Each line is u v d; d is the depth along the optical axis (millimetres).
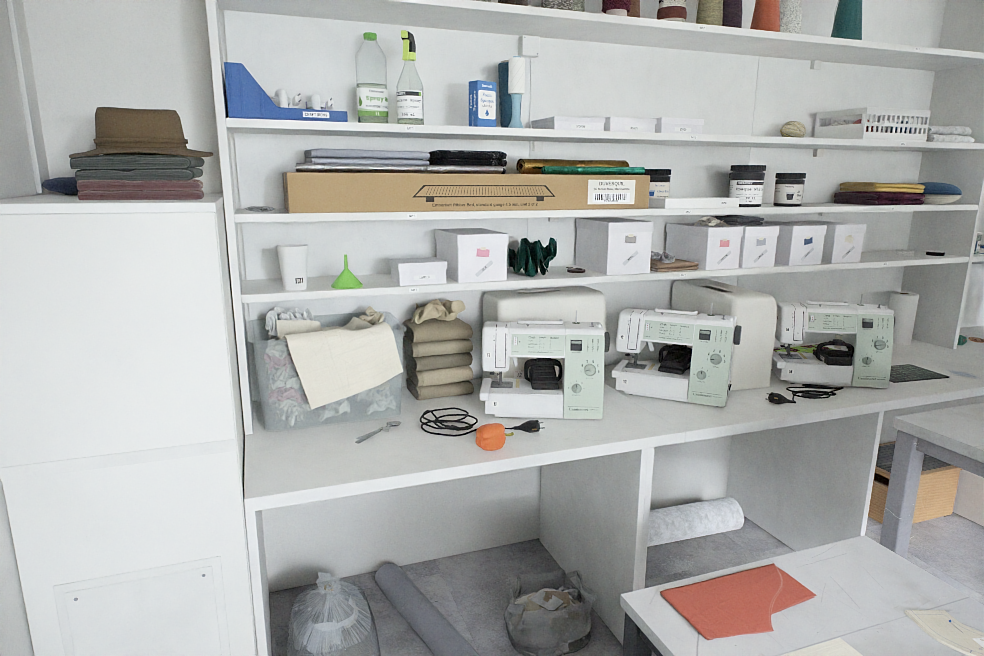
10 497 1357
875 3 2686
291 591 2364
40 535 1394
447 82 2154
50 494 1382
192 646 1559
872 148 2690
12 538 1391
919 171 2983
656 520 2639
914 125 2559
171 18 1864
